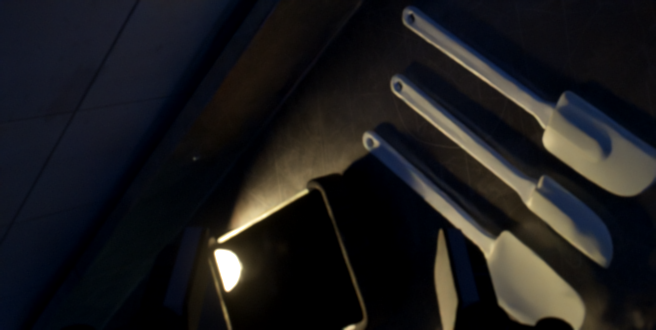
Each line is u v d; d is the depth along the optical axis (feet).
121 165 2.637
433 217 2.196
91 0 1.859
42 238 2.754
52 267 3.009
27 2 1.744
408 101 2.201
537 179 1.950
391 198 2.299
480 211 2.086
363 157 2.367
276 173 2.644
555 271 1.876
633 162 1.763
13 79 1.939
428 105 2.152
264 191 2.692
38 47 1.892
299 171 2.565
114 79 2.188
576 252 1.901
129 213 2.657
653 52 1.746
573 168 1.895
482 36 2.053
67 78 2.061
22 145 2.201
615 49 1.806
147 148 2.641
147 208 2.707
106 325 3.488
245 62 2.243
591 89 1.852
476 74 2.041
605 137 1.805
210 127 2.463
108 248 2.805
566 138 1.865
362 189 2.376
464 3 2.086
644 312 1.792
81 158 2.448
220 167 2.771
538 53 1.943
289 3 2.111
